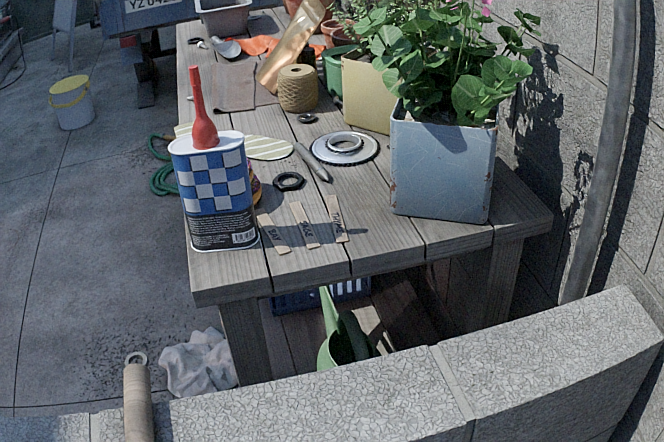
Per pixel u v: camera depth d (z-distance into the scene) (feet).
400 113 2.698
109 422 1.857
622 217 2.325
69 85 9.830
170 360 5.293
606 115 2.046
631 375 2.042
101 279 6.536
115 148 9.265
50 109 11.107
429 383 1.957
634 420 2.320
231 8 5.102
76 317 6.011
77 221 7.567
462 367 2.003
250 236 2.663
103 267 6.719
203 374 5.035
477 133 2.432
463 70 2.498
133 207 7.756
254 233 2.680
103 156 9.070
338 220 2.799
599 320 2.113
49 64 13.908
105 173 8.599
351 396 1.936
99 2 8.413
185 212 2.570
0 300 6.249
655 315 2.137
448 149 2.521
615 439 2.485
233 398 1.951
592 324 2.101
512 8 2.874
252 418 1.878
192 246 2.700
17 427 1.785
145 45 10.546
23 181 8.651
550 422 2.020
